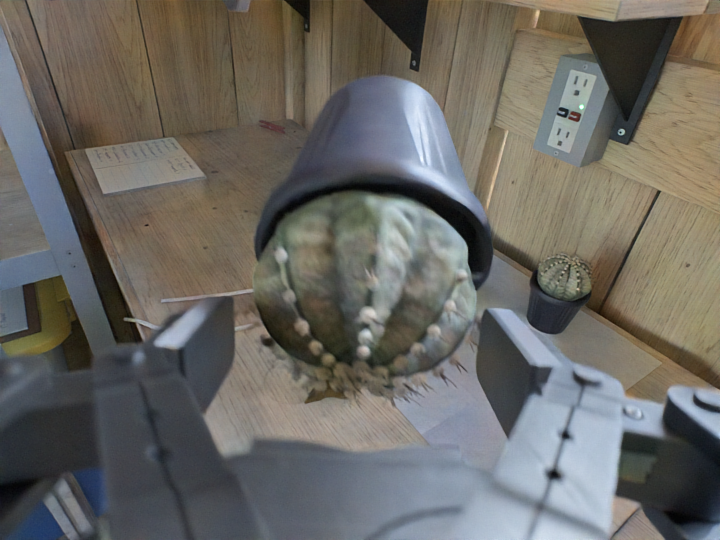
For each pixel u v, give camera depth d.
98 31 0.978
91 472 1.029
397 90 0.155
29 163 0.606
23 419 0.078
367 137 0.132
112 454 0.053
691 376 0.571
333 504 0.055
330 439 0.470
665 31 0.493
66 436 0.081
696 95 0.497
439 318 0.112
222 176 0.955
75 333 1.089
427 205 0.135
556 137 0.588
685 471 0.079
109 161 0.966
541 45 0.622
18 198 0.793
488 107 0.714
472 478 0.060
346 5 1.005
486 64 0.694
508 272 0.728
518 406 0.100
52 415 0.080
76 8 0.939
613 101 0.539
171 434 0.057
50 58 0.957
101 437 0.056
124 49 1.020
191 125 1.186
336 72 1.111
